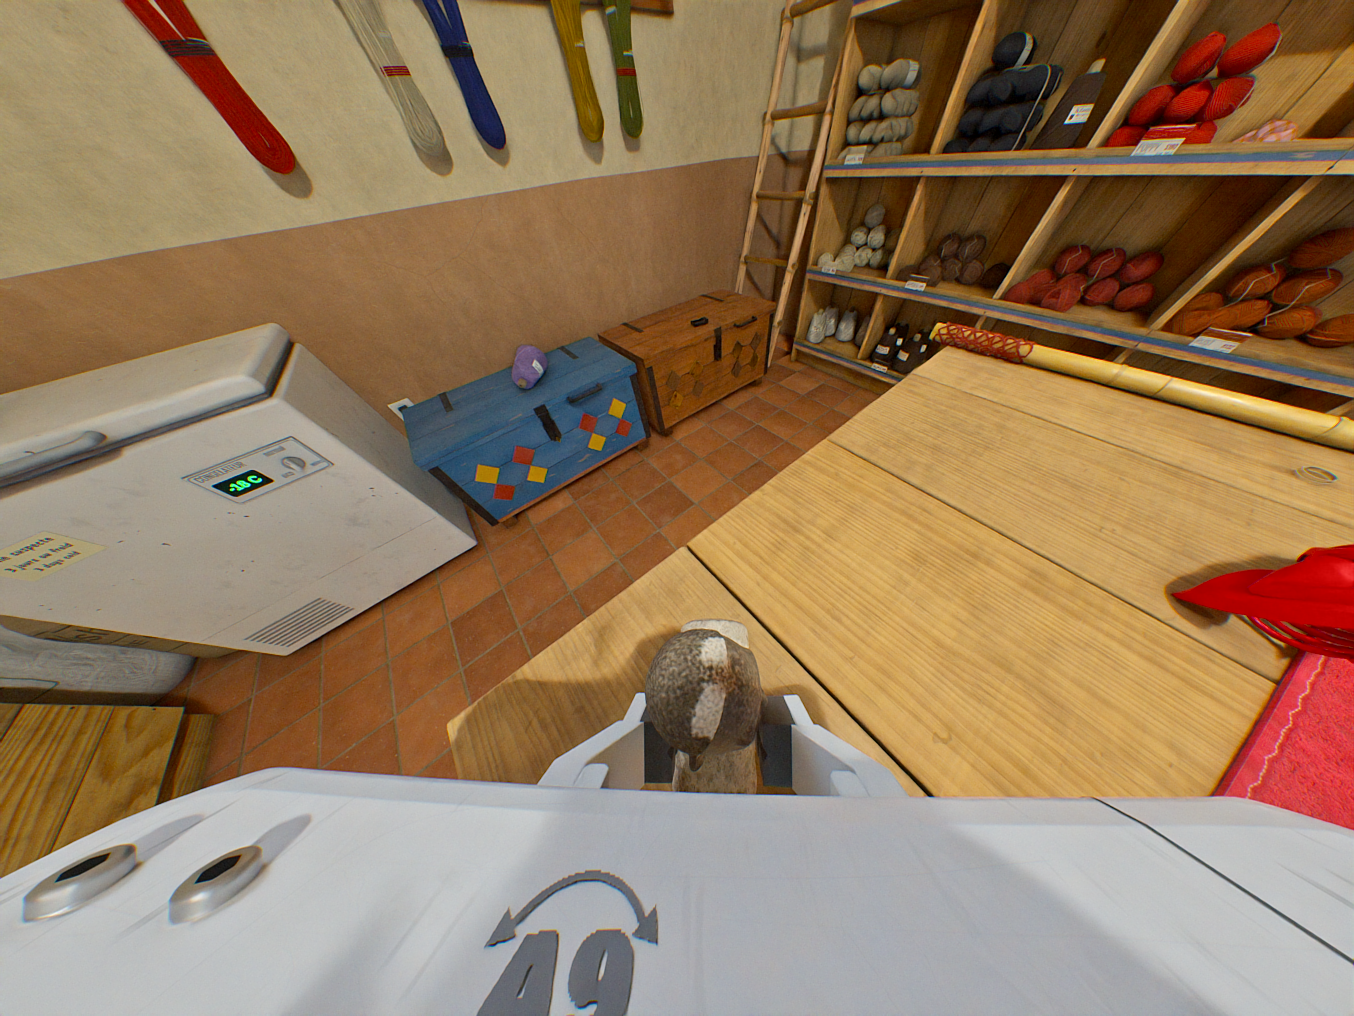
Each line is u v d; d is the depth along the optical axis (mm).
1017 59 891
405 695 925
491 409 1089
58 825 594
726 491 1365
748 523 257
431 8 733
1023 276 1205
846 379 1869
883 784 56
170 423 583
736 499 1331
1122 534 223
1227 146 687
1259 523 219
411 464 1123
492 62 880
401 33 763
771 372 2009
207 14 613
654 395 1408
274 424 676
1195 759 143
